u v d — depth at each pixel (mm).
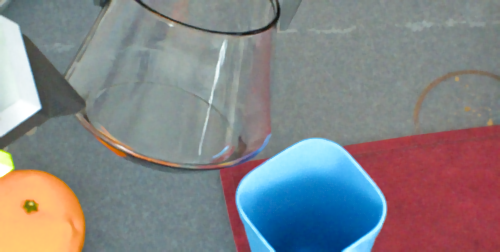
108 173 831
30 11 895
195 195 822
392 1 893
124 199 822
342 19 886
